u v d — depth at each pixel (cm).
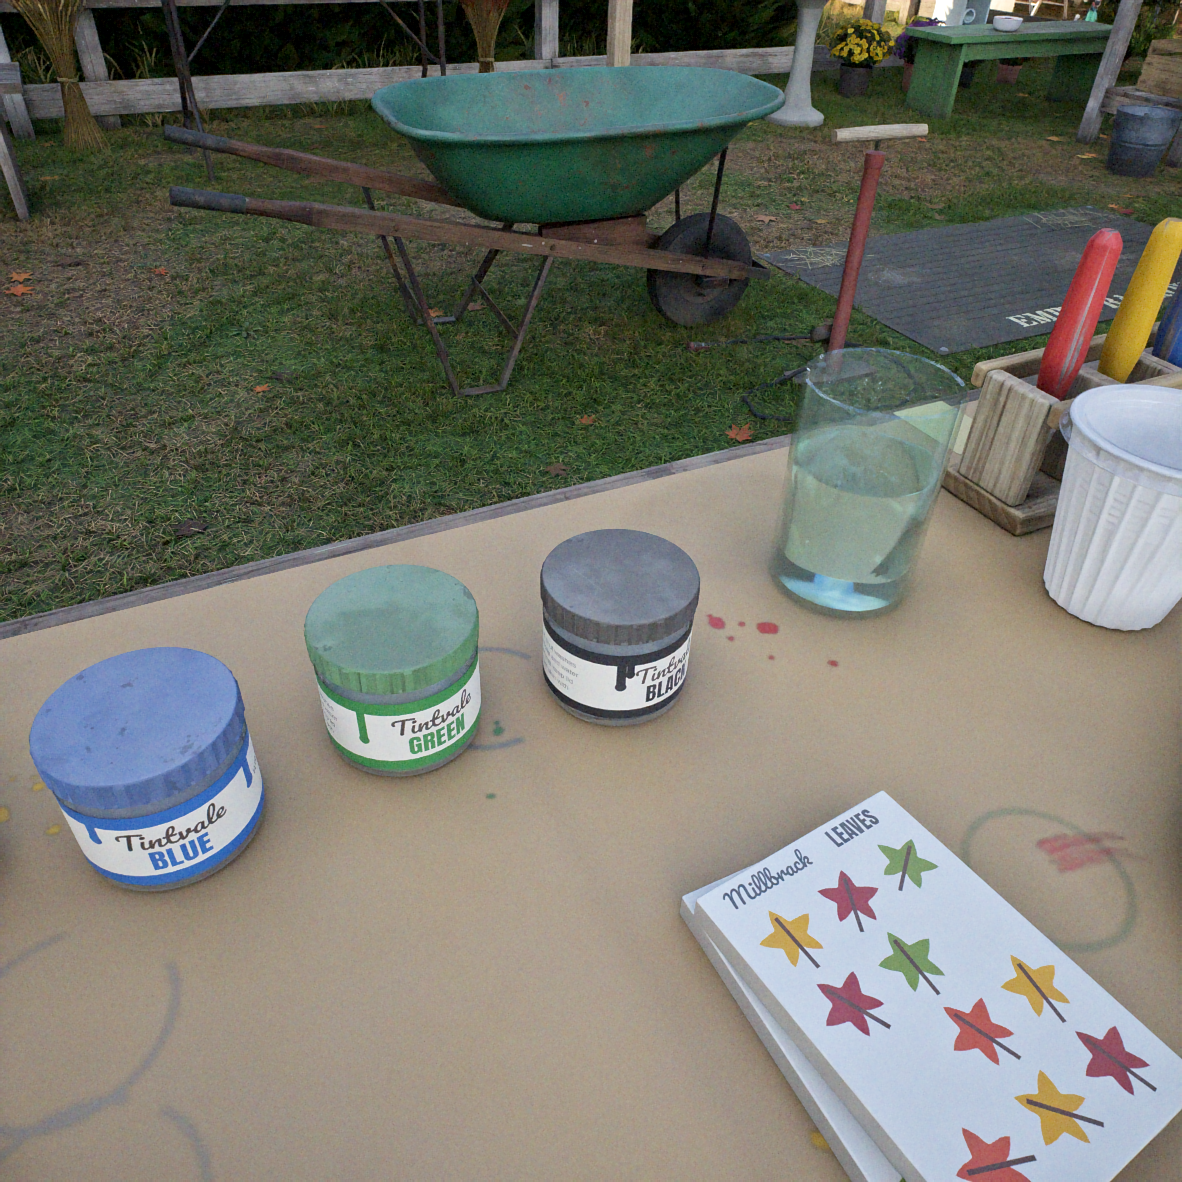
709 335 266.9
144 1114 30.2
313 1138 29.8
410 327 262.8
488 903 36.7
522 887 37.4
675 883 37.7
